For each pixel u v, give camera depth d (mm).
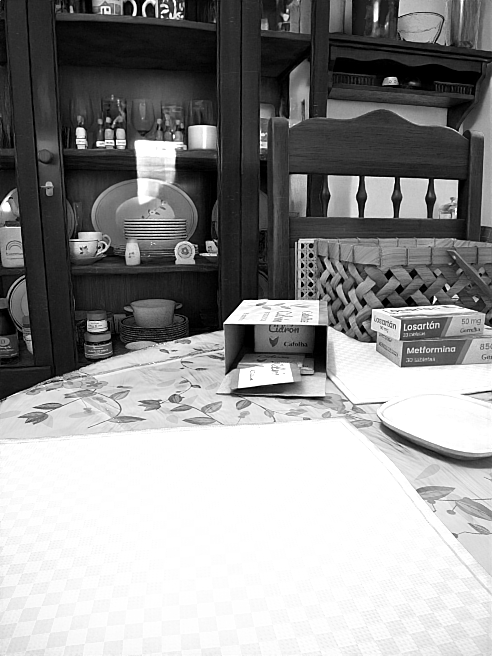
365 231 854
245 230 1235
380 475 300
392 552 231
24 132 1073
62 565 221
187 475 301
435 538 240
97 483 291
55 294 1166
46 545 234
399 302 601
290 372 448
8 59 1035
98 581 212
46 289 1163
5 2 1008
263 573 218
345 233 846
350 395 434
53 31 1034
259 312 528
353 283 642
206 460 320
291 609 197
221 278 1242
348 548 235
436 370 508
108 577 214
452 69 1484
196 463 316
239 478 298
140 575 216
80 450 330
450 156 868
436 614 193
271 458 323
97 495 278
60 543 236
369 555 229
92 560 225
